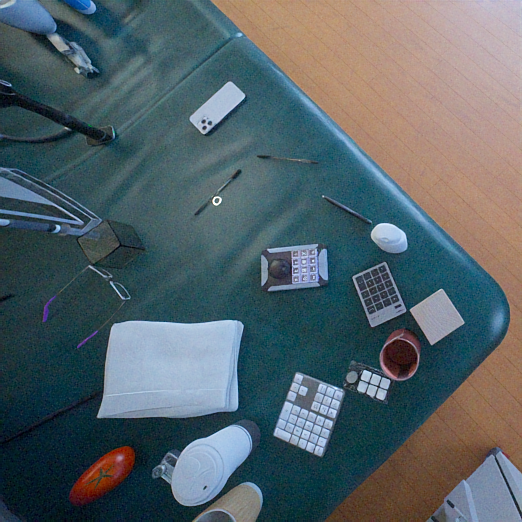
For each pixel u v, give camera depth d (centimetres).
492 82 146.2
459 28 152.3
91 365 81.2
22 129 94.9
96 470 72.0
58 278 85.9
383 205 85.4
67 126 85.6
